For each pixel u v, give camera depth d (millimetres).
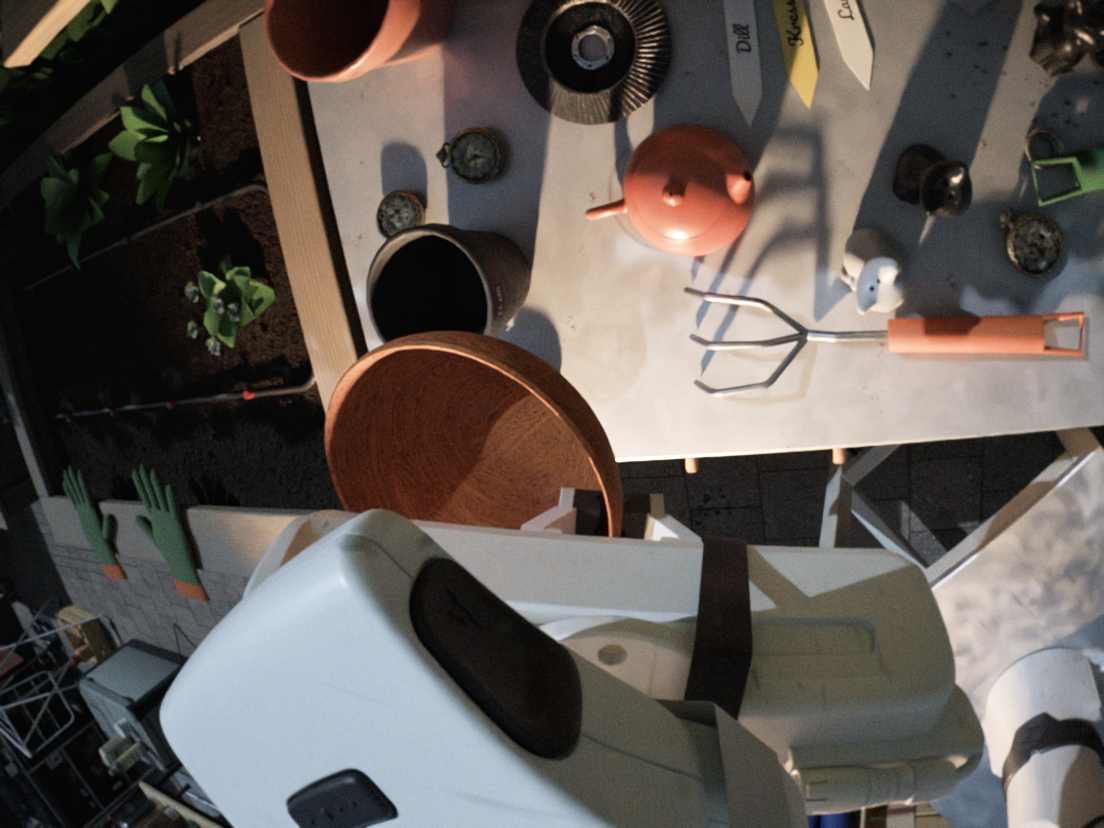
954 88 399
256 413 940
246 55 678
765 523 1485
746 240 500
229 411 959
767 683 152
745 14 440
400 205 591
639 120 501
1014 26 361
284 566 99
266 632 90
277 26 474
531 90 516
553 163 539
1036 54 352
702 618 161
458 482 307
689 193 438
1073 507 553
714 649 148
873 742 147
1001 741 583
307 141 687
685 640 155
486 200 572
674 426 571
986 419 463
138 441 1101
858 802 133
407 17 444
